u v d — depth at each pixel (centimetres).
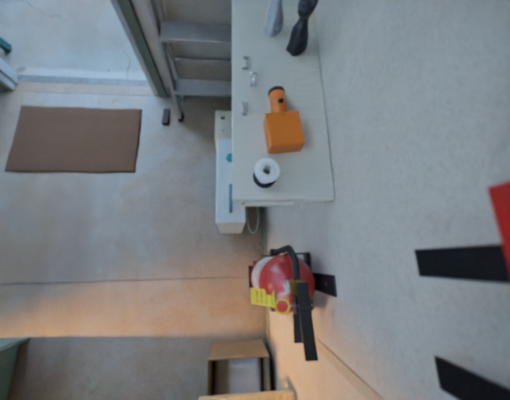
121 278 132.1
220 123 135.2
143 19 111.2
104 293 129.6
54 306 126.0
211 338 128.6
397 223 28.5
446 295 22.0
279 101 45.1
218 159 108.4
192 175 150.2
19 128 147.0
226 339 129.1
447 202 21.9
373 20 33.3
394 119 29.1
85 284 129.8
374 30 33.1
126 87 161.5
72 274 130.5
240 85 49.8
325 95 50.4
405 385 27.3
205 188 148.9
